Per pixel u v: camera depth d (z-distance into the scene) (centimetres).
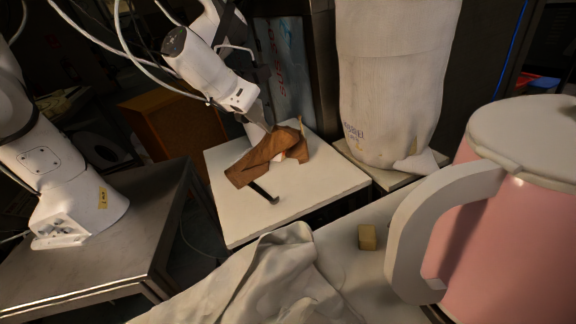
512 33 91.1
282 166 71.8
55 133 49.4
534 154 15.3
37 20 456.6
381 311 29.8
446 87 91.6
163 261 52.2
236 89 53.4
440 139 106.4
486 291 21.1
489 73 97.3
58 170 50.3
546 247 16.3
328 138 80.5
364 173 62.2
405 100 47.8
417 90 46.4
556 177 14.2
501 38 90.1
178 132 159.7
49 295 46.1
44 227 54.2
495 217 18.0
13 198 139.6
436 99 48.1
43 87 506.3
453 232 22.3
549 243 16.1
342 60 52.1
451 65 87.0
